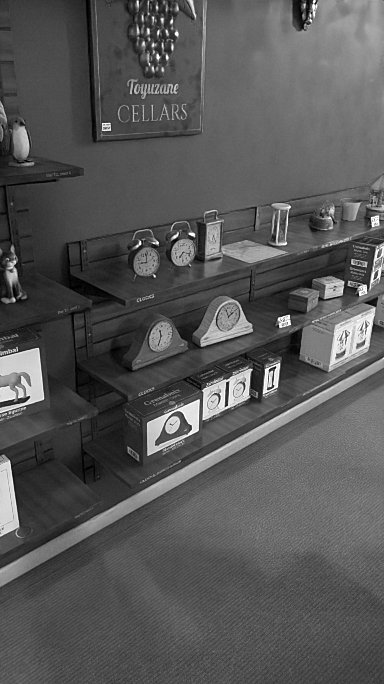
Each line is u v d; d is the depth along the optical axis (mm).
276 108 2243
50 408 1705
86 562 2196
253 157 2248
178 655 1859
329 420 3130
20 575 2133
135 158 1873
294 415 3126
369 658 1866
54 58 1581
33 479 1943
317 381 2605
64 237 1793
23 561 2121
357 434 3016
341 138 2594
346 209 2563
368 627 1970
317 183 2586
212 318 2076
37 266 1762
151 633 1929
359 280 2681
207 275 1857
